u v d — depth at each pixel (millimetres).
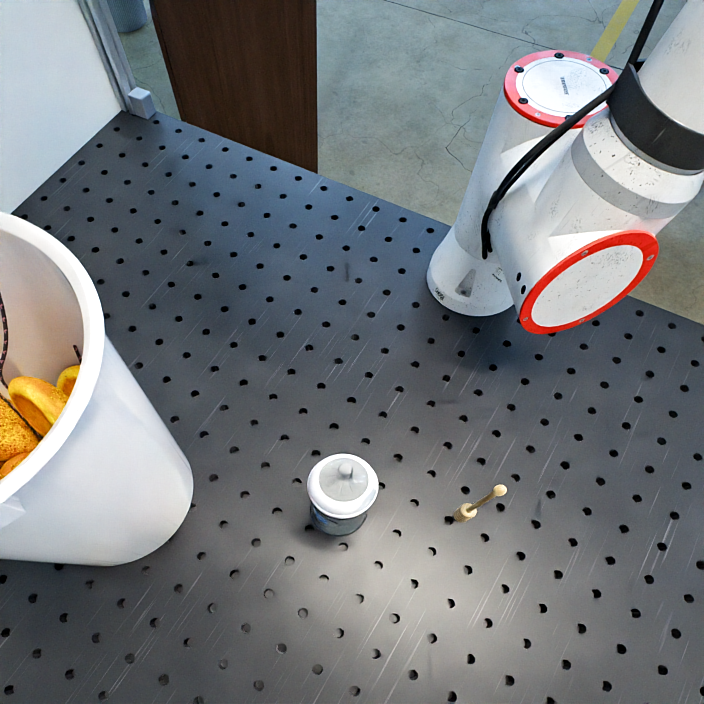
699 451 488
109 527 333
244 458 491
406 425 501
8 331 348
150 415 341
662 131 263
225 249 579
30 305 322
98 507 297
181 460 434
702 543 458
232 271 568
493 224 406
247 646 432
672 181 283
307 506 473
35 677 425
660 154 272
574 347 529
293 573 452
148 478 343
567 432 496
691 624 434
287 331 540
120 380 278
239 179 615
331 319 545
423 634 433
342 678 422
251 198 605
